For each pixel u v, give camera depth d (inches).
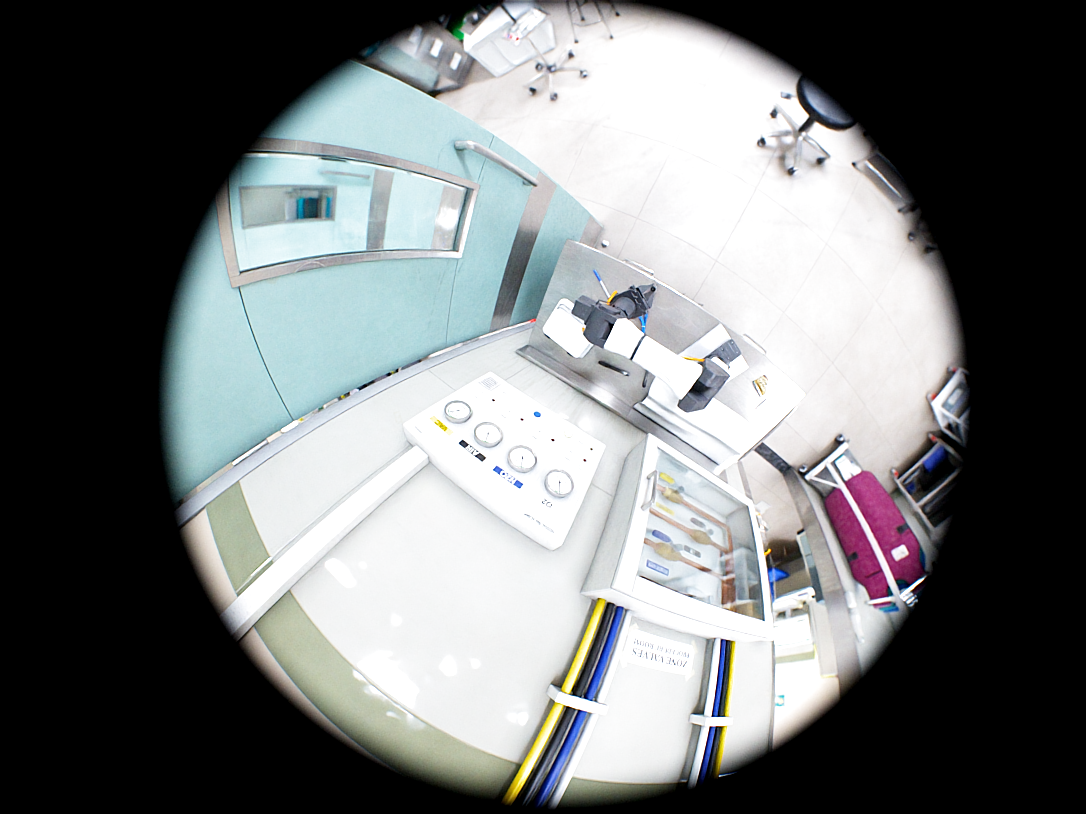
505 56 20.43
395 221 42.44
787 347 42.81
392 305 17.49
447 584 10.98
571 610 12.39
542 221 29.15
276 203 22.14
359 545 9.89
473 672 7.22
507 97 33.09
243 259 13.50
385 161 7.98
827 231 24.07
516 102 33.89
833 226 22.48
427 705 4.61
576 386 34.28
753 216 32.57
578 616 12.15
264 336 7.39
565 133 37.52
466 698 5.77
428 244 57.72
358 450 14.50
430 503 14.66
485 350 33.26
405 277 16.95
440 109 7.45
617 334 15.51
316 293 9.97
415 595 9.52
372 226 37.60
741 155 25.45
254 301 5.77
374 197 32.43
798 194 23.68
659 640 11.52
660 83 20.98
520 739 4.42
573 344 32.20
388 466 15.03
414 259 16.57
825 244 25.95
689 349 27.36
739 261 39.83
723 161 28.41
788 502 60.01
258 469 8.06
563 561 15.28
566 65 23.11
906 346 20.33
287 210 24.19
